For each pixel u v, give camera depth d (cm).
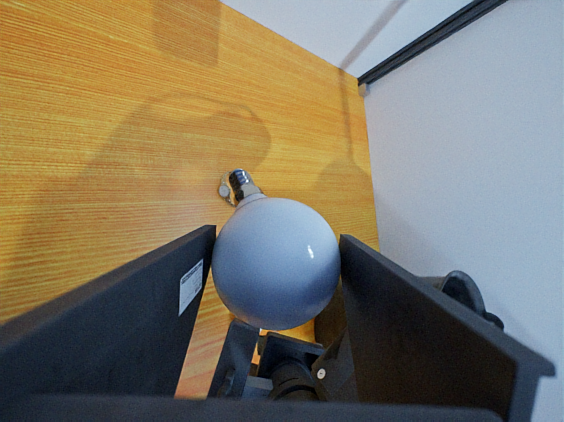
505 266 50.7
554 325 45.5
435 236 61.2
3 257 26.3
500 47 50.2
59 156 29.8
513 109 48.9
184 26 41.5
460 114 56.0
